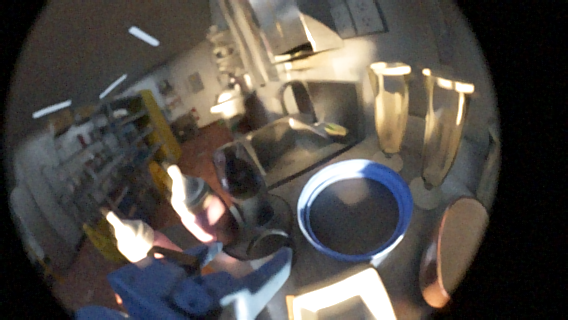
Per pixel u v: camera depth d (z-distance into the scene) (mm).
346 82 357
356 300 71
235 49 1753
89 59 1291
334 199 222
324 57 360
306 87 517
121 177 1939
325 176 259
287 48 421
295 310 79
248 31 975
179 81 4372
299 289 126
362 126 382
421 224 101
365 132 395
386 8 134
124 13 1028
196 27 2816
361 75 318
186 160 3196
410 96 194
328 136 474
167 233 281
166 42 2819
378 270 97
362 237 145
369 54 256
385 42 193
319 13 274
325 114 538
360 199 196
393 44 176
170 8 1579
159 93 4116
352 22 238
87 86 1960
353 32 253
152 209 1874
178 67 4195
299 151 697
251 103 2470
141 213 1597
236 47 1586
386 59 216
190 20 2335
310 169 394
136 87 4063
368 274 80
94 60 1444
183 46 3694
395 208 149
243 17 884
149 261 52
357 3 184
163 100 4470
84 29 674
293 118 722
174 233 277
